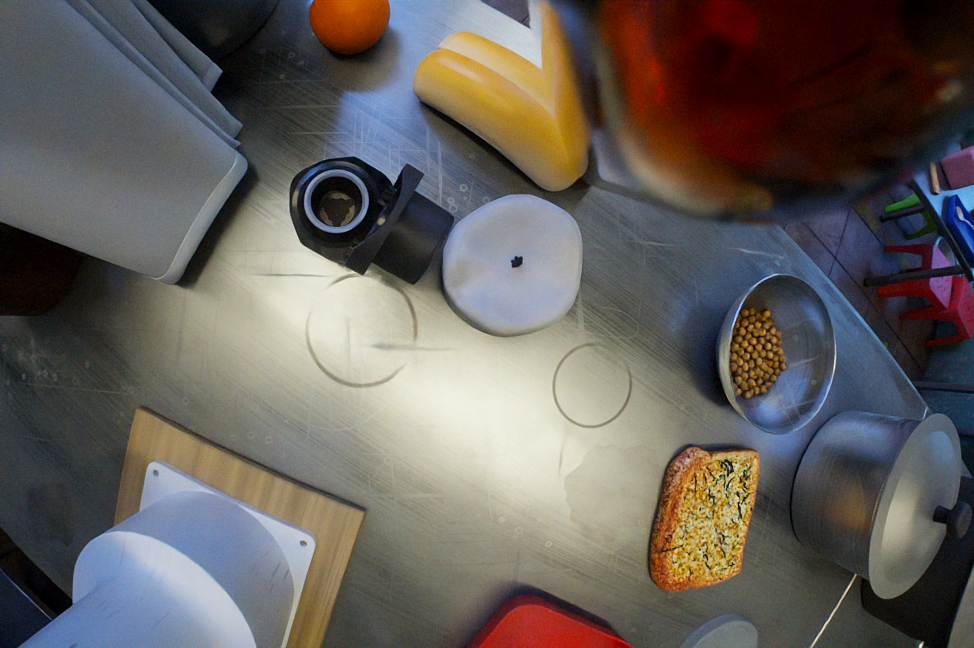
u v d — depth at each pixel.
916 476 0.211
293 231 0.251
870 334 0.329
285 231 0.250
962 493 0.265
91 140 0.134
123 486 0.215
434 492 0.260
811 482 0.285
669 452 0.287
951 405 1.260
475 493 0.264
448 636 0.257
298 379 0.249
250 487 0.232
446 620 0.257
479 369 0.267
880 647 0.338
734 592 0.295
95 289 0.224
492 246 0.204
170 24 0.156
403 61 0.266
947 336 1.421
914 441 0.218
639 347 0.285
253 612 0.169
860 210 1.408
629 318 0.285
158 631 0.124
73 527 0.211
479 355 0.268
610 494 0.279
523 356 0.272
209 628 0.151
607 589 0.276
